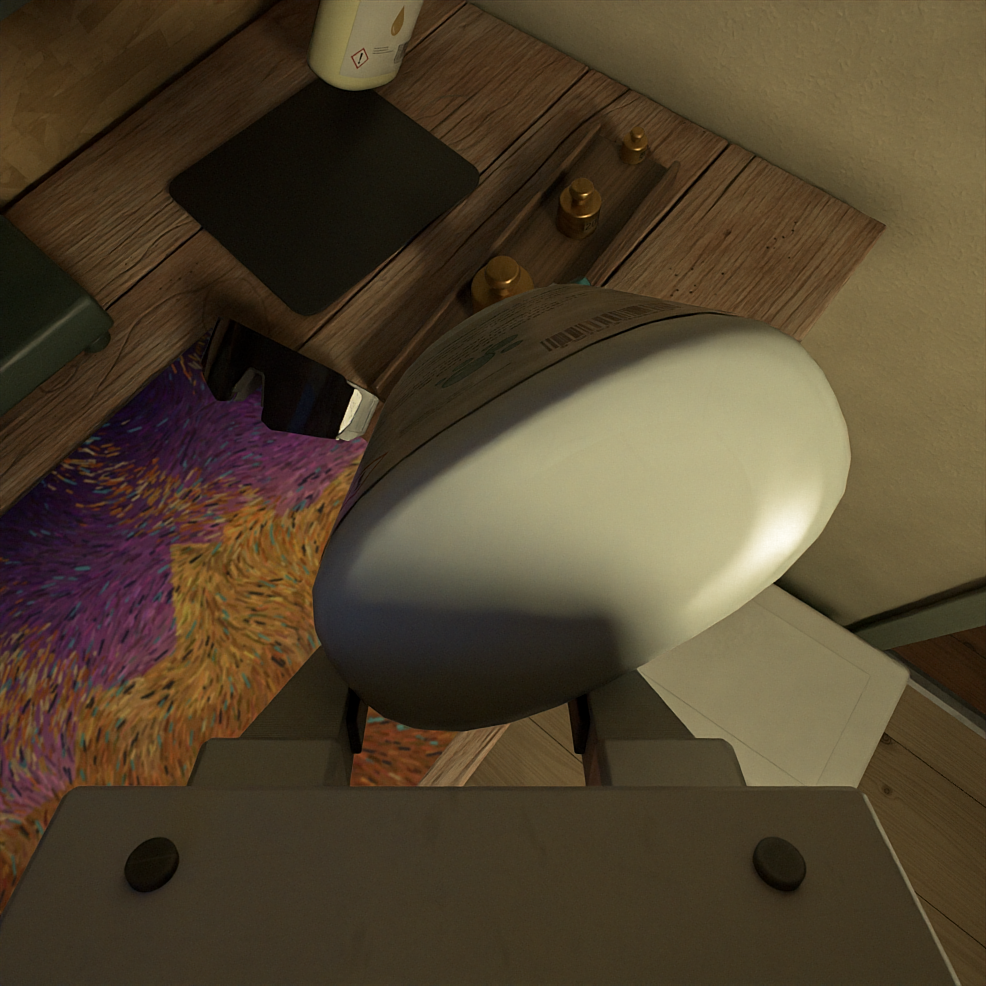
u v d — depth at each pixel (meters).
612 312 0.135
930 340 0.619
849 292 0.639
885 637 1.056
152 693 0.426
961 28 0.433
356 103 0.604
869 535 0.907
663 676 0.950
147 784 0.407
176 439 0.490
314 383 0.455
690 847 0.087
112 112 0.613
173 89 0.623
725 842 0.087
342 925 0.079
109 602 0.448
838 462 0.109
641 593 0.114
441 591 0.112
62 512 0.472
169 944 0.077
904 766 1.175
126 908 0.080
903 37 0.458
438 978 0.075
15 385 0.479
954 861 1.120
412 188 0.567
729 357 0.102
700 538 0.111
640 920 0.080
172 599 0.447
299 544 0.458
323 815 0.090
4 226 0.506
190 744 0.414
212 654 0.433
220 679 0.428
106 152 0.597
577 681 0.118
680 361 0.102
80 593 0.451
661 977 0.075
